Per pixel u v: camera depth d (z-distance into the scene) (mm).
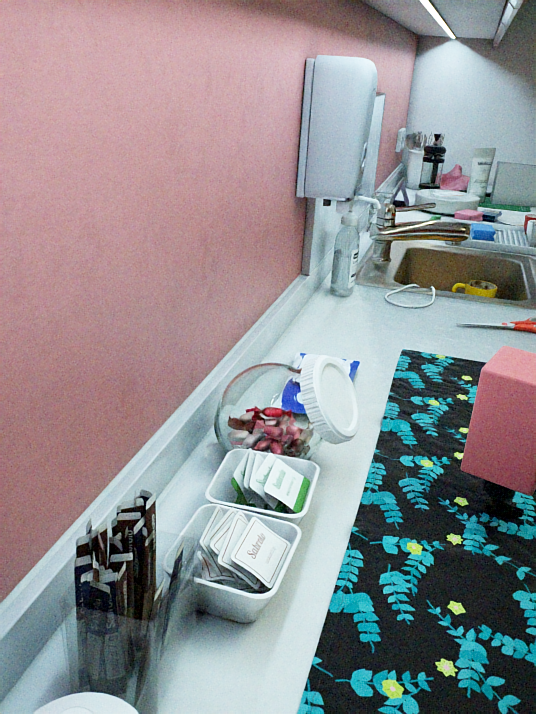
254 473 679
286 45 984
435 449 870
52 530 562
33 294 480
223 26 739
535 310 1418
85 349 565
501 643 580
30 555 535
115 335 614
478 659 563
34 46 436
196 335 821
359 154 1140
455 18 1788
